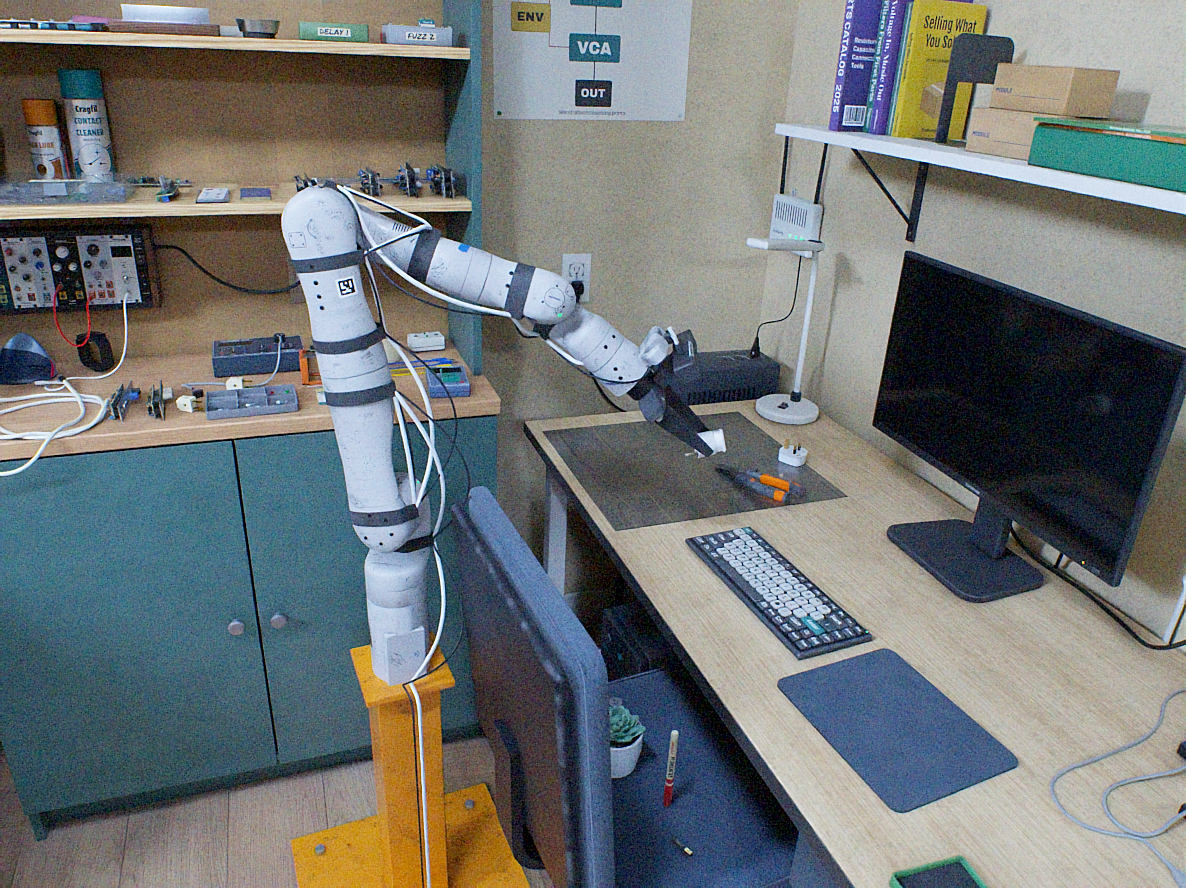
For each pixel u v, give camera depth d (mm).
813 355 2011
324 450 1520
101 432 1377
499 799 1206
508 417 2075
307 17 1575
